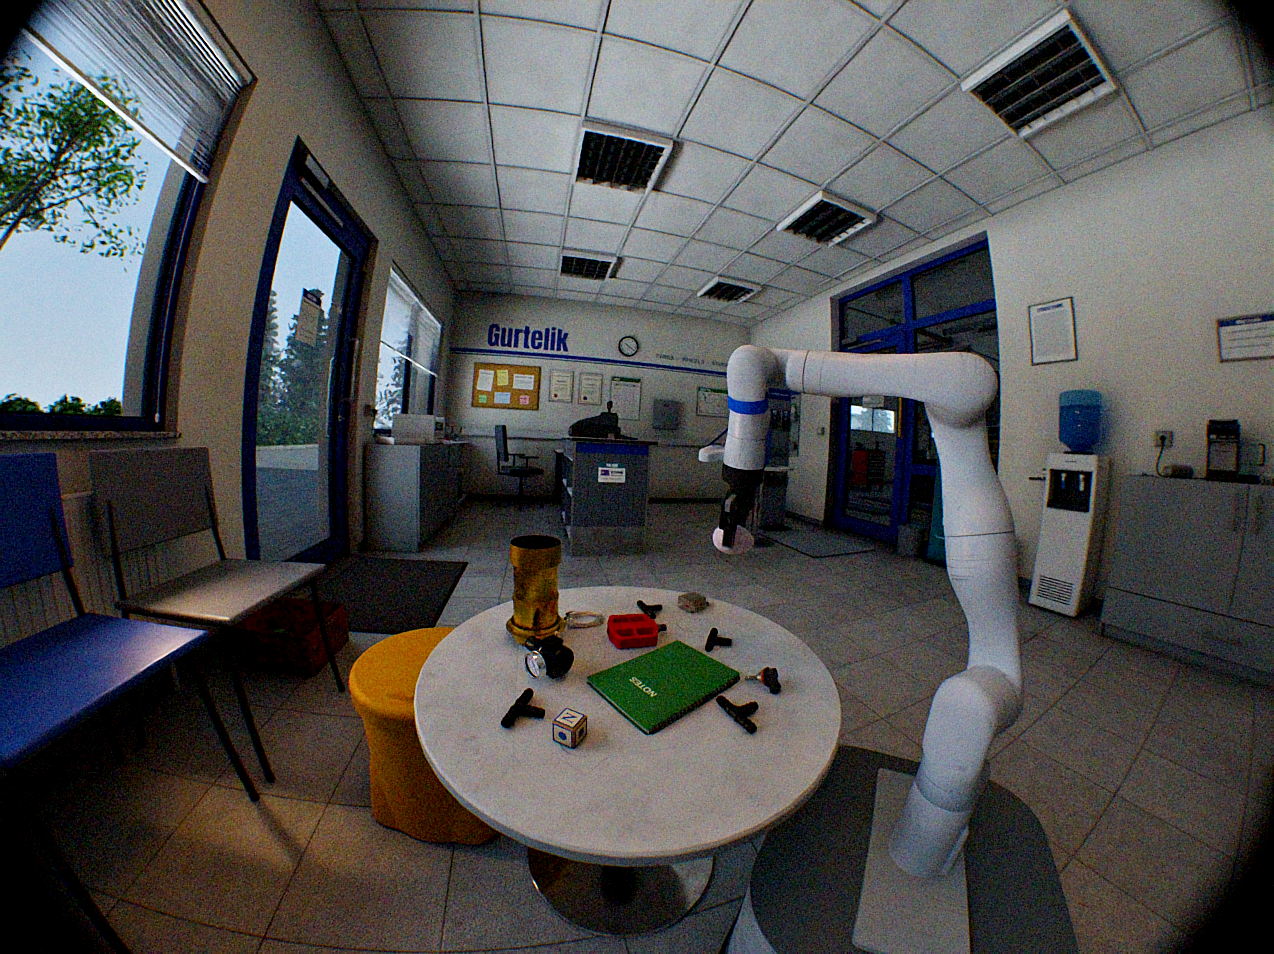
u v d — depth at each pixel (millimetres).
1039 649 1238
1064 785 558
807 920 290
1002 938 193
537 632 630
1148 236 1156
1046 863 261
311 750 712
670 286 4573
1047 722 803
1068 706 840
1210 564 769
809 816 460
